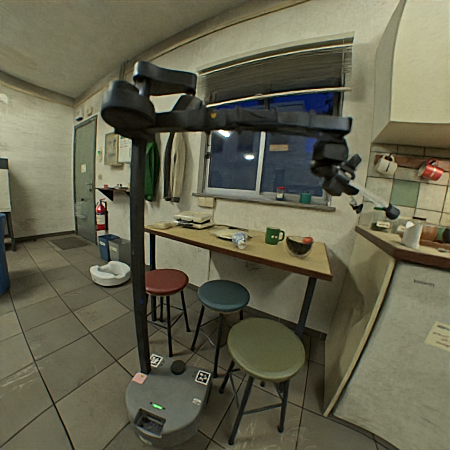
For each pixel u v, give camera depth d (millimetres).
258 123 380
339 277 1088
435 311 438
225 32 1222
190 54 1414
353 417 591
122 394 710
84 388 692
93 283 1637
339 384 631
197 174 1542
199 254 1647
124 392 721
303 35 963
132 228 572
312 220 1132
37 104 2247
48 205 2742
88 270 1875
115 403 661
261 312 1398
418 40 518
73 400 627
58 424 535
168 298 953
